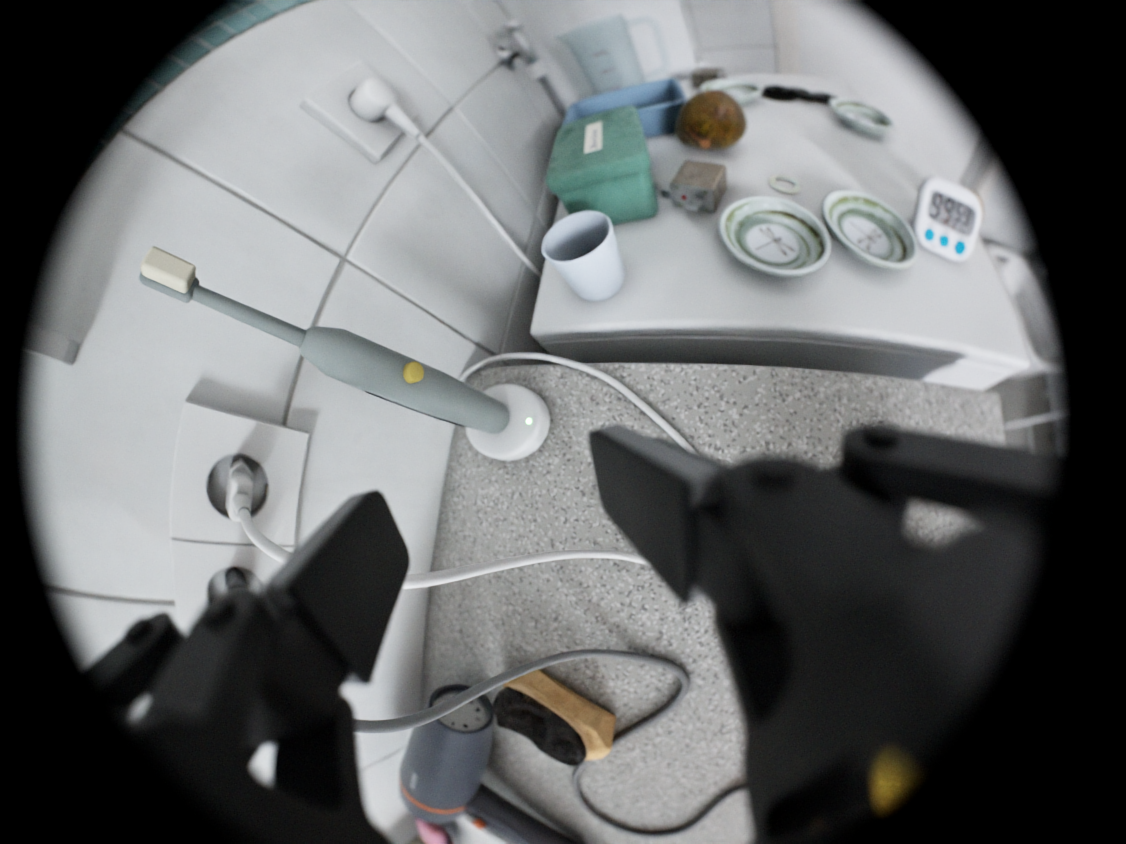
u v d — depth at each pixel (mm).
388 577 50
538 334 272
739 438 159
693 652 137
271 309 124
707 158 218
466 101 215
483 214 261
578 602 183
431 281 237
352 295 174
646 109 217
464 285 273
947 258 73
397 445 224
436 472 263
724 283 191
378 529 54
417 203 205
